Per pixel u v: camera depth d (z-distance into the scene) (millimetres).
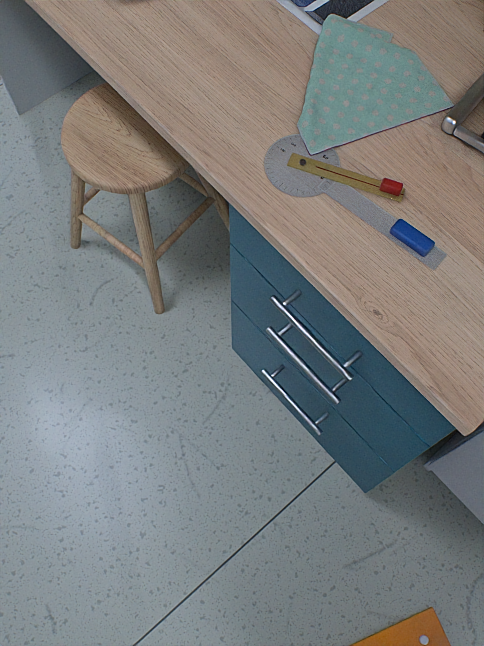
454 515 1457
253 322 1242
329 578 1402
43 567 1403
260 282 1061
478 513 1354
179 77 973
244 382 1576
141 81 969
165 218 1757
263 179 902
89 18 1020
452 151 925
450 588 1396
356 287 837
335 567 1411
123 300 1659
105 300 1658
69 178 1805
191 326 1633
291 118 945
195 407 1550
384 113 947
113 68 979
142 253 1459
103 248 1718
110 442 1514
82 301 1656
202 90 964
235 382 1576
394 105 954
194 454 1505
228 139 928
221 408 1550
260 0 1040
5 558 1409
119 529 1437
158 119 941
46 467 1489
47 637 1348
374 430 1077
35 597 1379
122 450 1507
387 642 1341
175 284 1679
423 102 957
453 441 1388
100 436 1519
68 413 1540
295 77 976
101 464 1493
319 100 948
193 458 1501
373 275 844
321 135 927
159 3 1035
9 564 1404
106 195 1784
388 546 1430
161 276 1687
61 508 1453
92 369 1584
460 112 916
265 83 971
